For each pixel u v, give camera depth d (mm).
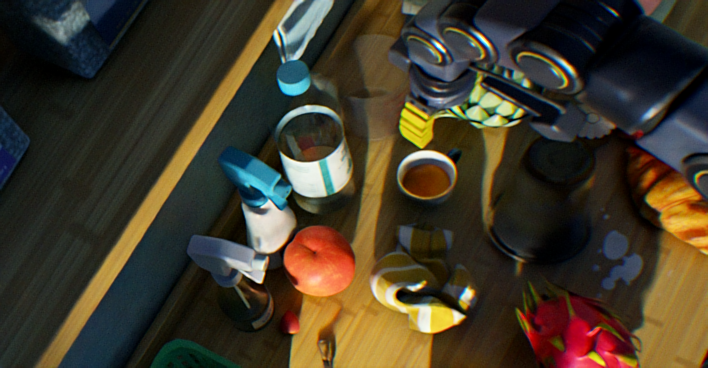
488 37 458
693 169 398
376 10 1064
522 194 763
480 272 848
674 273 771
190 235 935
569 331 719
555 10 425
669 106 394
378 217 925
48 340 362
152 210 386
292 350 894
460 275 811
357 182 957
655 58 393
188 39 412
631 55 398
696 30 872
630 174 812
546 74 429
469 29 463
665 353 743
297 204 978
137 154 391
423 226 893
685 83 386
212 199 943
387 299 823
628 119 409
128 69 420
